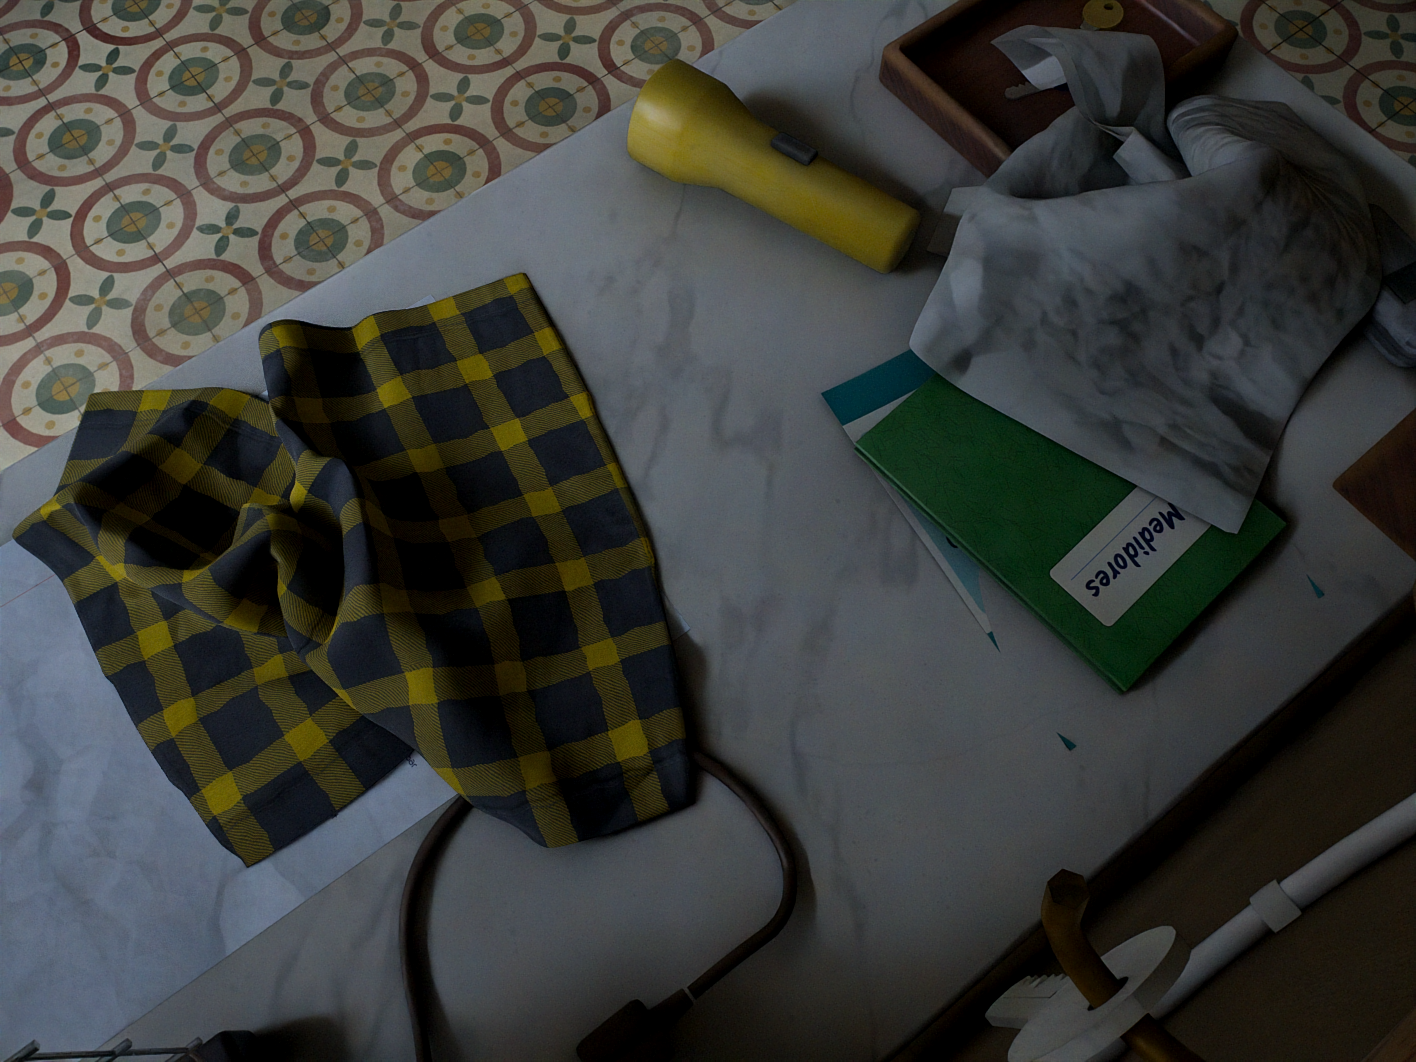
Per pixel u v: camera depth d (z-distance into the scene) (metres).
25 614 0.537
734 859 0.486
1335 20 1.749
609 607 0.529
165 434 0.553
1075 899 0.107
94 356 1.545
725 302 0.601
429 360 0.581
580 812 0.481
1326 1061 0.185
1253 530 0.531
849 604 0.531
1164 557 0.527
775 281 0.606
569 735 0.494
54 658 0.528
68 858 0.491
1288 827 0.365
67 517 0.521
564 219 0.625
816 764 0.501
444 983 0.468
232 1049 0.433
